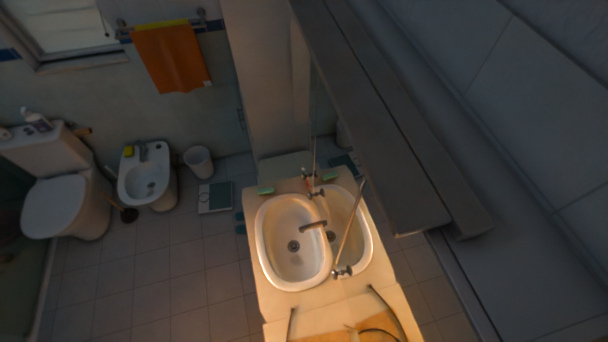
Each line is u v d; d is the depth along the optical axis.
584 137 0.293
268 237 1.467
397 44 0.538
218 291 2.026
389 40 0.544
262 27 1.235
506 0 0.350
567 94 0.299
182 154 2.497
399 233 0.311
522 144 0.363
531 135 0.348
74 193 1.933
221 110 2.212
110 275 2.081
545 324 0.283
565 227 0.332
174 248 2.193
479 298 0.296
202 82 1.787
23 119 1.834
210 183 2.512
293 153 1.989
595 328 0.281
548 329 0.280
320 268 1.342
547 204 0.348
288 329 1.146
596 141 0.283
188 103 2.076
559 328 0.281
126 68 1.744
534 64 0.326
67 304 1.974
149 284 2.049
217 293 2.019
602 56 0.270
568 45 0.296
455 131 0.420
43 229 1.792
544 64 0.315
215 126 2.332
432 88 0.471
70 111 1.877
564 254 0.321
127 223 2.294
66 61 1.698
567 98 0.300
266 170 1.910
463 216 0.319
